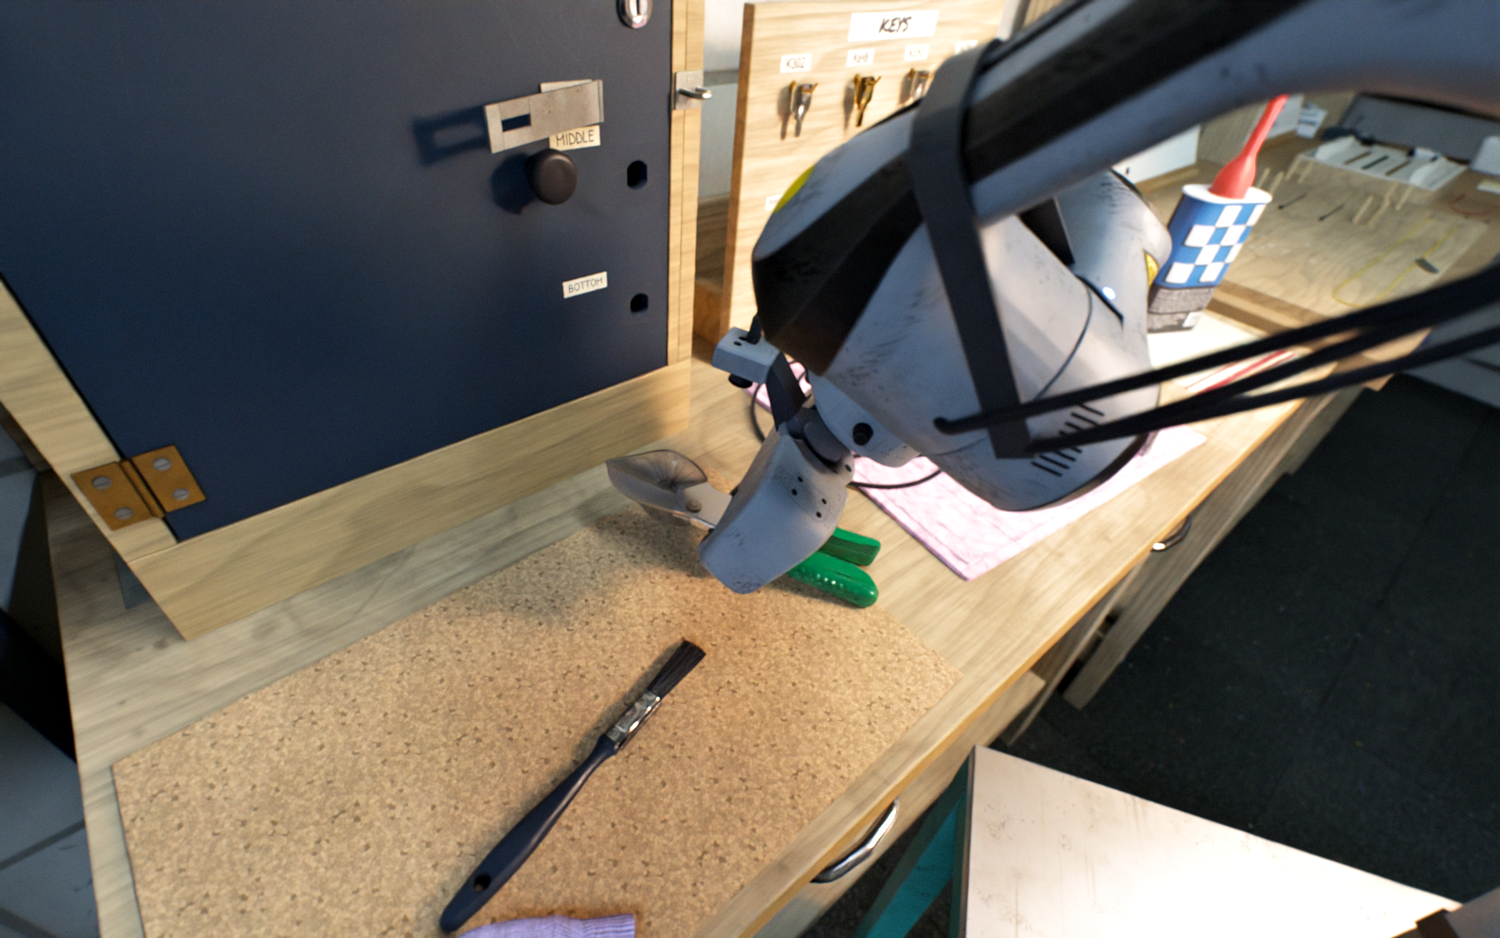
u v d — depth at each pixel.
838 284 0.234
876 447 0.386
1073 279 0.263
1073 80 0.169
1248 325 0.924
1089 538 0.557
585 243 0.456
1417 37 0.133
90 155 0.282
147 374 0.337
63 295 0.301
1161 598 1.214
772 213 0.269
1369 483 2.143
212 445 0.374
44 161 0.274
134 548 0.378
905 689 0.433
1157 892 0.530
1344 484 2.130
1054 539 0.554
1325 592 1.770
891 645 0.458
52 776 0.697
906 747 0.408
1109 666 1.354
